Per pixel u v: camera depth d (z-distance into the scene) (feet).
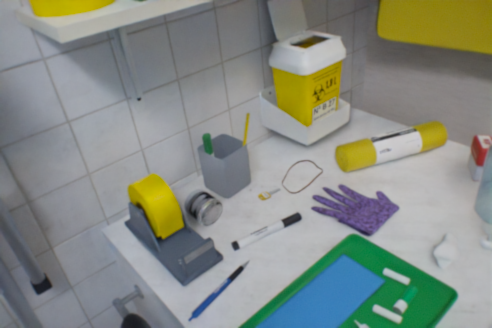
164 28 2.376
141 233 2.447
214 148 2.815
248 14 2.735
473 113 3.254
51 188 2.294
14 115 2.027
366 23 3.618
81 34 1.523
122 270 2.755
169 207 2.243
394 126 3.300
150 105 2.507
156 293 2.141
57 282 2.548
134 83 2.351
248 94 3.009
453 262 2.113
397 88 3.687
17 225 2.245
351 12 3.432
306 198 2.661
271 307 1.971
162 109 2.574
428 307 1.901
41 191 2.262
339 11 3.321
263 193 2.737
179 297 2.104
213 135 2.936
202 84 2.704
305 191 2.722
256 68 2.964
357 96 3.959
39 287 2.326
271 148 3.213
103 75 2.245
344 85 3.751
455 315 1.864
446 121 3.462
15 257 2.307
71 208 2.419
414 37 2.921
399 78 3.627
